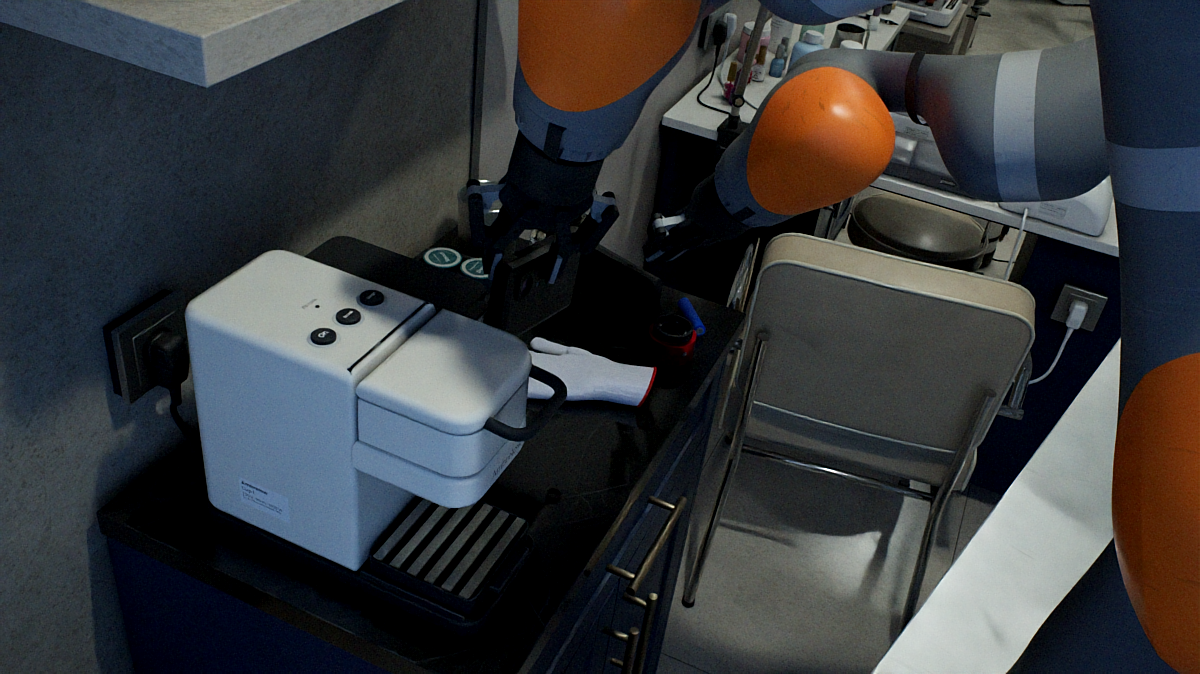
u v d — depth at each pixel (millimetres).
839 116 989
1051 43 5664
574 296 1448
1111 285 2156
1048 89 912
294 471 939
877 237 2632
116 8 717
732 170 1112
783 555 2356
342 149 1254
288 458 933
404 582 964
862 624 2219
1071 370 2279
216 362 909
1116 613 716
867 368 1853
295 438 915
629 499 1143
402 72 1321
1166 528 558
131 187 960
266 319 897
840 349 1841
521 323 1008
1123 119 554
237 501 998
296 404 892
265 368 886
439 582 980
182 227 1040
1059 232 2112
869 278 1728
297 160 1179
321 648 999
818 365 1884
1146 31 507
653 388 1300
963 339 1753
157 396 1088
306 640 1003
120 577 1091
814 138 998
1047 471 1212
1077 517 1153
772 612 2218
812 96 1007
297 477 941
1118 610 716
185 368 1033
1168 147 534
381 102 1299
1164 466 558
